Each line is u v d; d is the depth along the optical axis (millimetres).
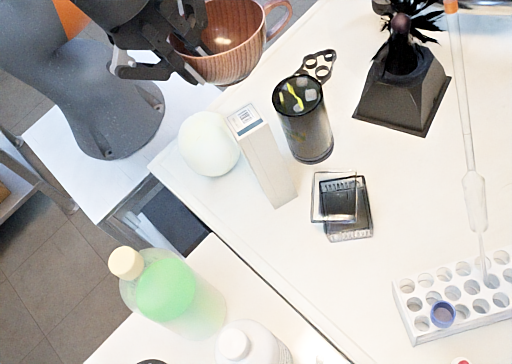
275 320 735
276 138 883
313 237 779
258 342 581
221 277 789
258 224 815
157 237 1729
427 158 790
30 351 1824
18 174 1788
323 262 757
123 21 433
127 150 1153
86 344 1778
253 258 787
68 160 1207
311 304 730
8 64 920
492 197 734
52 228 2057
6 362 1829
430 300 678
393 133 826
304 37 975
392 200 773
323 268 752
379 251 742
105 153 1171
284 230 798
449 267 633
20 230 2097
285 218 807
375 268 732
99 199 1127
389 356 673
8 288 1978
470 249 709
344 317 711
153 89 1187
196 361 738
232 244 808
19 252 2045
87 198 1137
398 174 790
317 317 719
